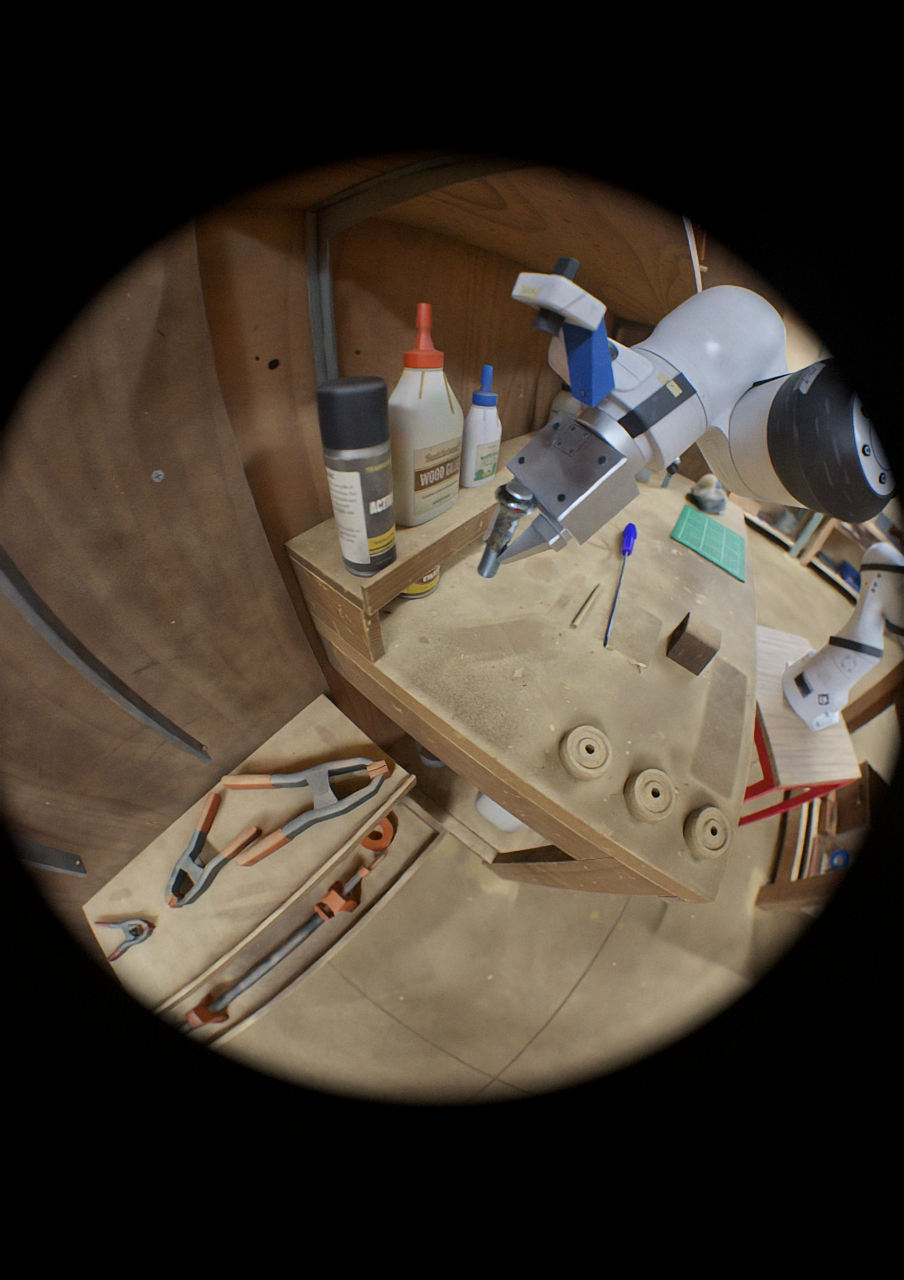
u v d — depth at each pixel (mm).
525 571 447
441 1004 591
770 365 125
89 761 198
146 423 142
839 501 93
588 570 456
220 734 340
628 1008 520
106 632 183
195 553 223
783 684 498
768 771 405
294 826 323
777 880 645
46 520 115
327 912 502
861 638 309
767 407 118
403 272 214
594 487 193
